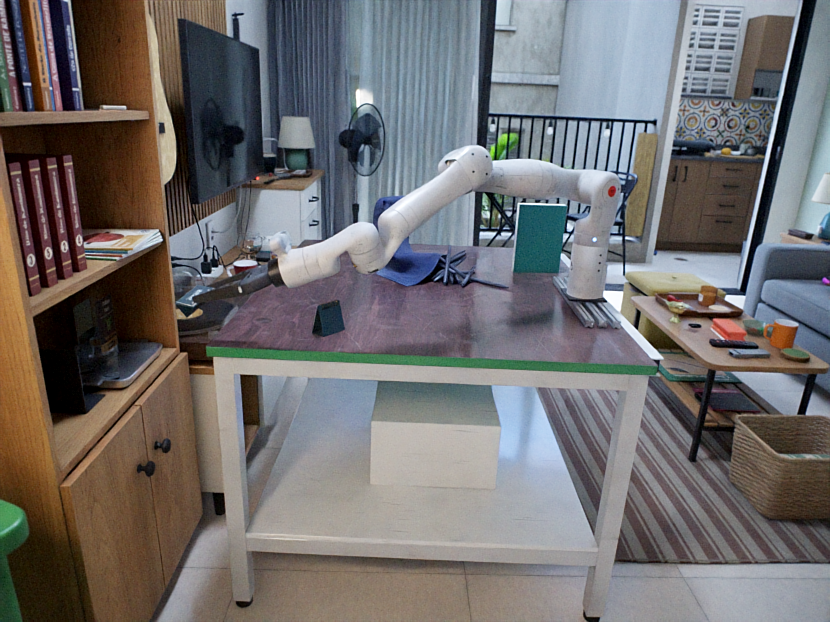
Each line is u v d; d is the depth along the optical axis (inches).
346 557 65.97
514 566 65.62
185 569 63.22
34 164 38.10
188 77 72.06
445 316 58.54
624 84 223.68
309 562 65.01
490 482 63.31
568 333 55.31
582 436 92.32
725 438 93.28
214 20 98.71
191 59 72.22
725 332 88.24
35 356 36.52
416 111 151.72
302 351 49.06
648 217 200.45
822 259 122.57
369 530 56.72
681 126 229.25
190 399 62.51
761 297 123.47
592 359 49.62
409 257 71.57
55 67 40.15
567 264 81.35
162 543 55.86
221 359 49.86
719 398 91.52
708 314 99.11
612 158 234.55
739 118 228.47
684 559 67.08
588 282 61.78
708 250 227.52
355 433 73.53
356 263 46.40
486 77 151.82
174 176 83.85
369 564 65.09
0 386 36.88
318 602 59.77
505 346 51.64
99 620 43.90
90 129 53.26
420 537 56.06
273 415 95.48
